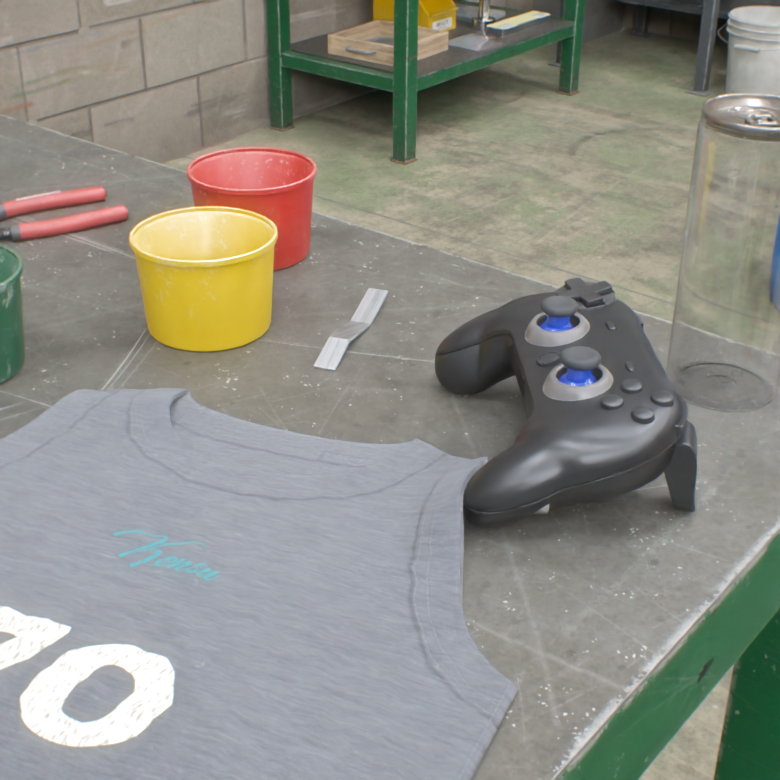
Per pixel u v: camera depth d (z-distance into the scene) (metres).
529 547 0.580
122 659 0.504
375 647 0.512
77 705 0.481
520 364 0.635
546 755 0.468
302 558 0.563
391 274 0.844
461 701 0.486
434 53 3.818
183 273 0.715
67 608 0.531
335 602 0.537
